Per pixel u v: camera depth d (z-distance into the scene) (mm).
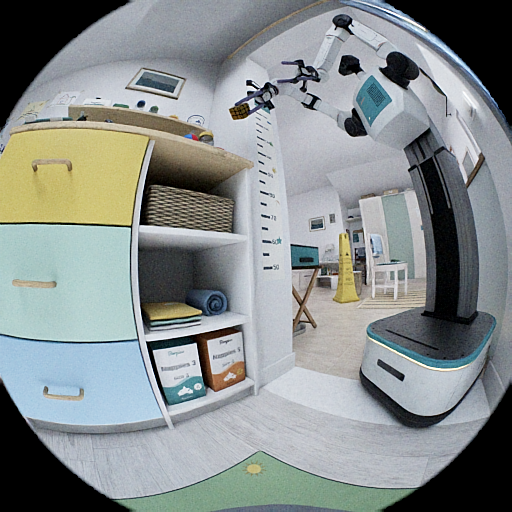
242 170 636
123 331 303
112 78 444
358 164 3082
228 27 531
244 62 787
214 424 385
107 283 293
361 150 2570
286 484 137
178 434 305
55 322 180
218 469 191
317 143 2586
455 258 339
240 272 627
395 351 349
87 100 321
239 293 630
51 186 179
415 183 506
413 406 197
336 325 1360
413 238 2789
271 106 577
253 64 823
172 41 502
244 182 625
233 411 465
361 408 373
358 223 4305
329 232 4314
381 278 3322
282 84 522
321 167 3411
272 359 700
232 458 239
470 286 259
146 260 735
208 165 585
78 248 247
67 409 113
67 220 224
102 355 251
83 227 256
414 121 319
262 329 675
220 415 437
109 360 260
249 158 700
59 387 128
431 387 177
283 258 788
